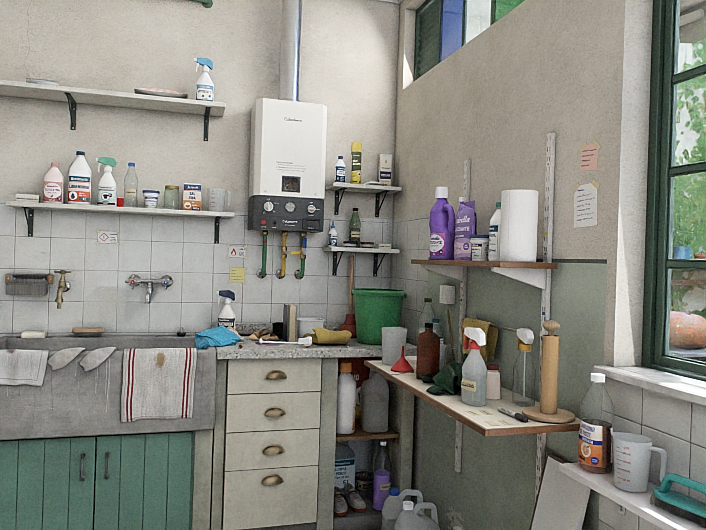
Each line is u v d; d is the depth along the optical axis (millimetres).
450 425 2579
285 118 2950
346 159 3280
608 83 1688
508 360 2148
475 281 2403
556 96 1920
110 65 2935
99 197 2827
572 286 1813
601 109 1712
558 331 1873
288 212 2958
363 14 3300
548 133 1956
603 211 1691
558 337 1721
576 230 1803
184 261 3042
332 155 3257
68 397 2419
